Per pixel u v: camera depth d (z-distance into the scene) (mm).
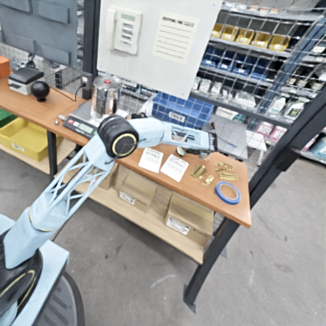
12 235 671
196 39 1083
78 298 1192
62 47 1491
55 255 811
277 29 2620
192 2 1018
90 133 1238
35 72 1548
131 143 660
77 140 1219
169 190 1584
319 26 2129
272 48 2339
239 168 1219
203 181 1103
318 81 2342
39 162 1629
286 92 2578
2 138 1659
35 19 1482
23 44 1604
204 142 868
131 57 1283
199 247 1297
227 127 1614
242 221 964
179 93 1255
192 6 1026
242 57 2789
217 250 1147
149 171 1103
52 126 1285
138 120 739
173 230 1349
